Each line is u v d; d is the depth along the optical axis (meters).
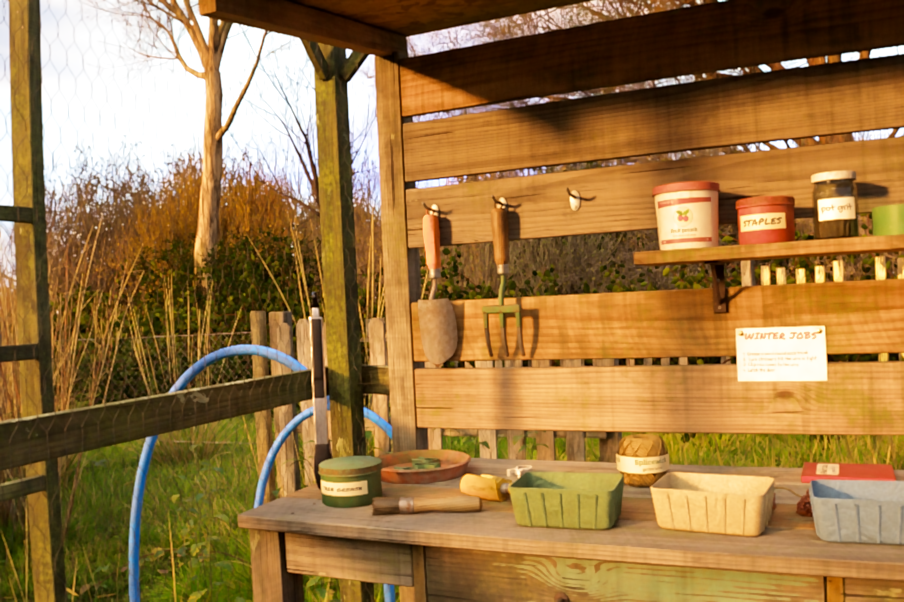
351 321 1.909
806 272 6.393
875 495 1.032
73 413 1.265
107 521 4.181
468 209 1.640
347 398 1.919
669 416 1.482
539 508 1.107
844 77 1.351
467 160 1.639
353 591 1.922
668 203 1.356
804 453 4.858
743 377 1.426
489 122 1.618
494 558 1.115
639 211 1.499
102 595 3.019
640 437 1.350
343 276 1.918
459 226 1.648
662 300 1.484
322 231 1.833
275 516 1.242
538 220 1.579
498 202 1.581
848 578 0.931
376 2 1.460
